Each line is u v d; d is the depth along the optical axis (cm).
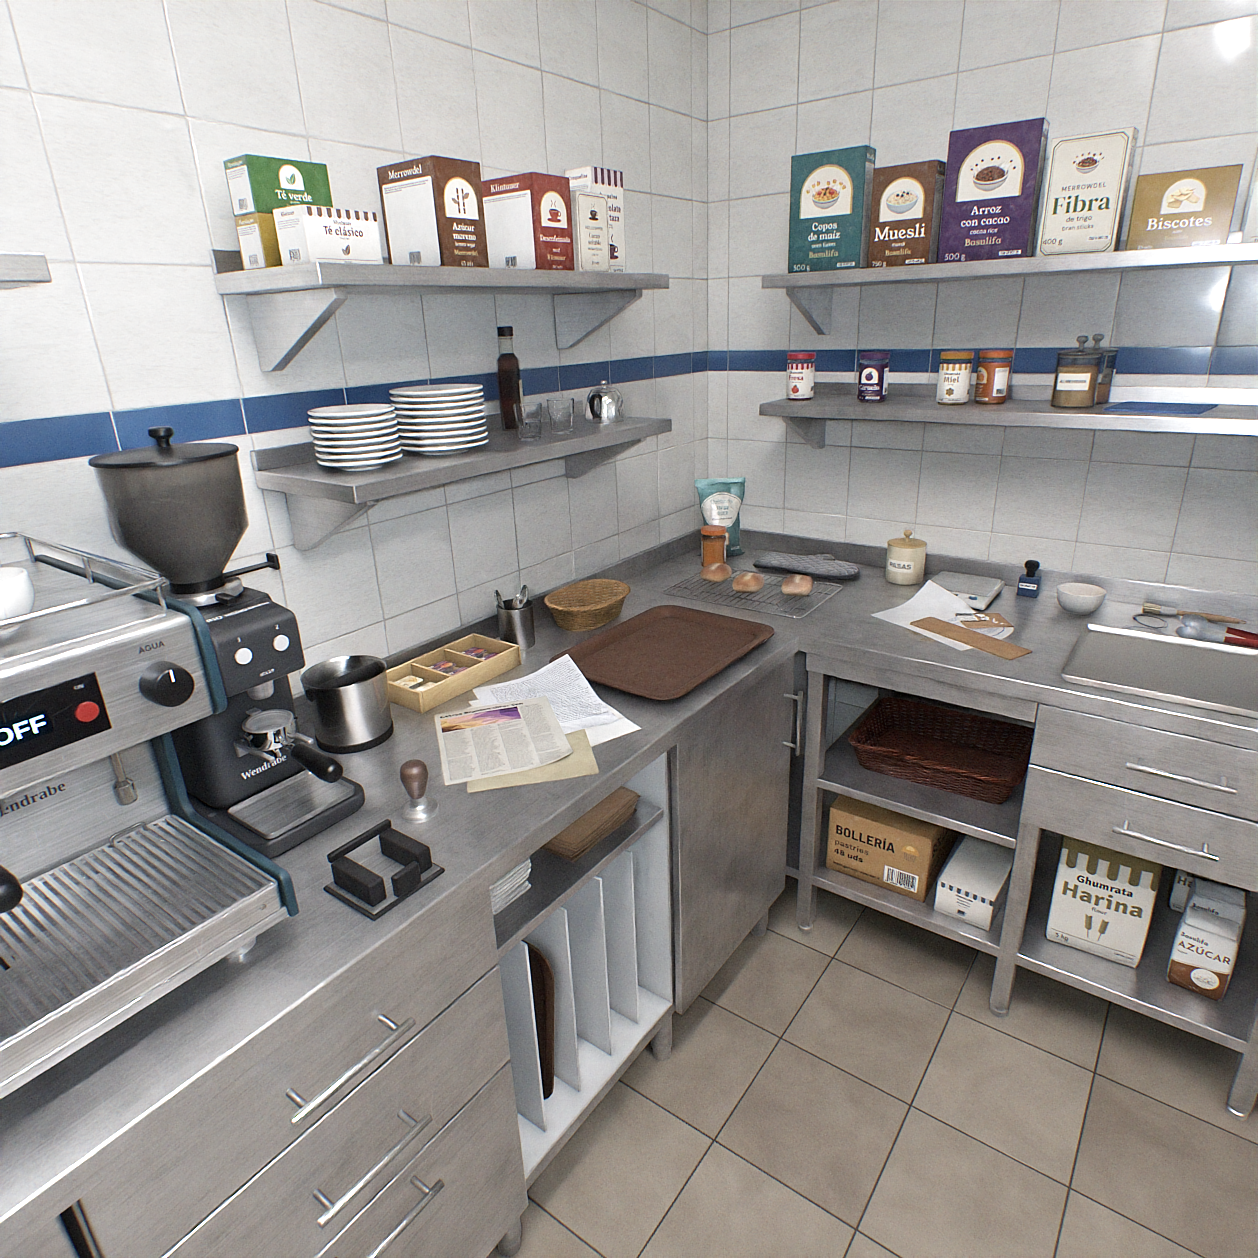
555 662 169.9
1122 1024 187.5
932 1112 168.7
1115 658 167.2
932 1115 168.1
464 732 147.5
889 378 216.9
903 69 192.4
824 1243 145.8
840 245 197.6
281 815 118.9
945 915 194.9
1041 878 206.2
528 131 173.0
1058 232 171.1
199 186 122.9
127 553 124.3
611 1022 171.1
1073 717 156.7
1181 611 188.2
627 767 136.6
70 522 117.3
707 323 243.2
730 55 215.0
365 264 116.7
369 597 162.3
